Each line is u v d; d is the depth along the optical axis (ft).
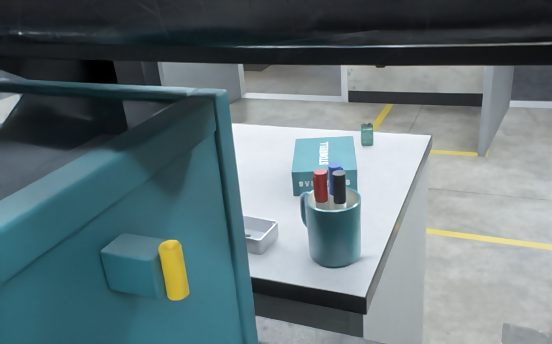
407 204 3.206
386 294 2.897
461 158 10.833
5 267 0.915
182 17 0.738
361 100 14.581
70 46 1.092
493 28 0.600
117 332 1.223
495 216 8.736
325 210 2.446
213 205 1.572
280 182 3.486
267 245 2.769
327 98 15.206
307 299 2.493
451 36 0.623
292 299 2.529
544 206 8.904
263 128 4.446
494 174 10.079
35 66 1.867
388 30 0.642
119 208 1.184
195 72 13.862
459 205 9.142
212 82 14.563
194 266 1.506
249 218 2.922
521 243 8.000
